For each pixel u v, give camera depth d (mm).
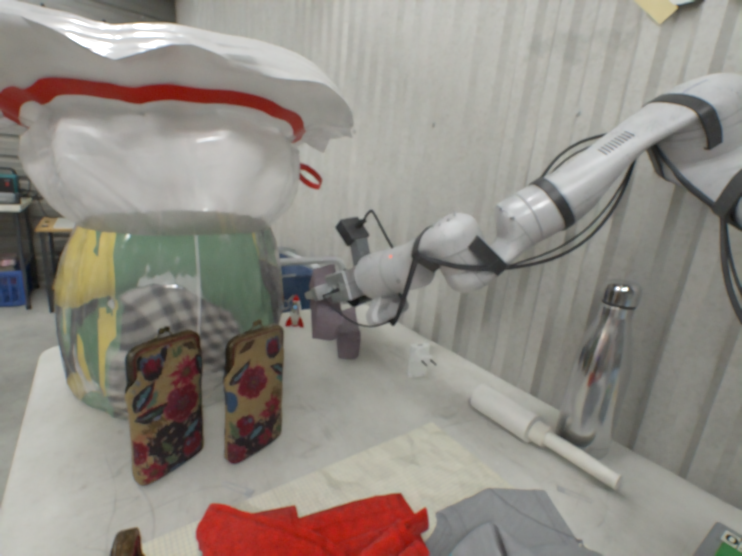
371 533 390
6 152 2785
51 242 2928
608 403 505
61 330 506
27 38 326
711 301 510
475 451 538
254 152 464
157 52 340
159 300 472
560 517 437
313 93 470
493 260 452
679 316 533
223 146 437
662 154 428
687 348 528
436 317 931
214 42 355
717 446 510
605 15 581
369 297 628
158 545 365
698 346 526
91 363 491
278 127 541
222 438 517
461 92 815
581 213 447
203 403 578
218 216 473
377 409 615
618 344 493
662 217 541
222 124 437
